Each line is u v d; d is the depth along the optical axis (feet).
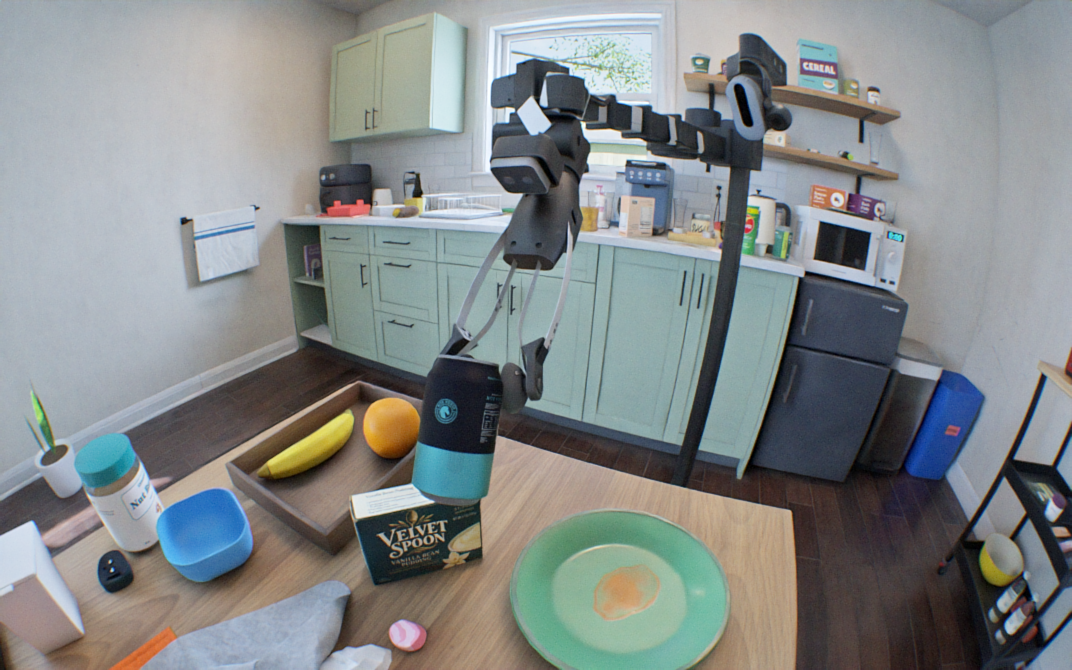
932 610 2.135
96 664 0.431
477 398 0.905
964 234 3.780
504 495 1.467
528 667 0.822
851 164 4.040
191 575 0.822
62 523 2.686
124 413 4.897
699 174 5.790
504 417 6.482
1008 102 2.256
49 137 2.756
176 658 0.601
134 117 4.094
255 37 5.593
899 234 3.553
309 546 1.140
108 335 4.551
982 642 1.137
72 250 3.696
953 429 3.764
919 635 1.950
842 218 3.909
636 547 1.199
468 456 0.885
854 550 3.380
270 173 7.025
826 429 4.371
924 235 4.230
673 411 5.130
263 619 0.832
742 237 2.575
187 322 6.021
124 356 4.879
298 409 6.306
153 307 5.324
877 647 2.092
